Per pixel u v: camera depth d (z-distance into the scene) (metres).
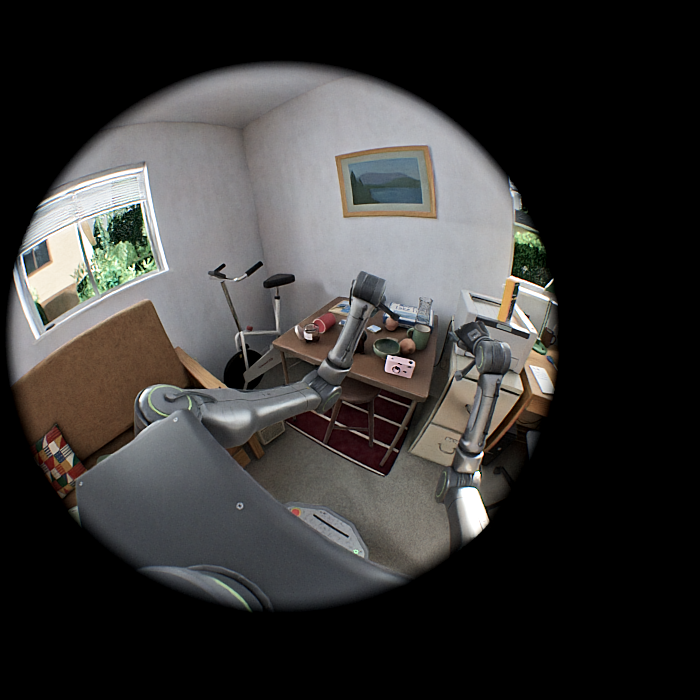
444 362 0.845
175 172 0.965
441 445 0.727
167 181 0.956
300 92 0.655
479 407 0.262
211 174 1.170
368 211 1.003
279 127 0.966
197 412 0.263
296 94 0.681
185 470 0.120
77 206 0.575
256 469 1.054
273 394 0.423
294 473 1.003
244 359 1.423
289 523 0.084
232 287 1.672
